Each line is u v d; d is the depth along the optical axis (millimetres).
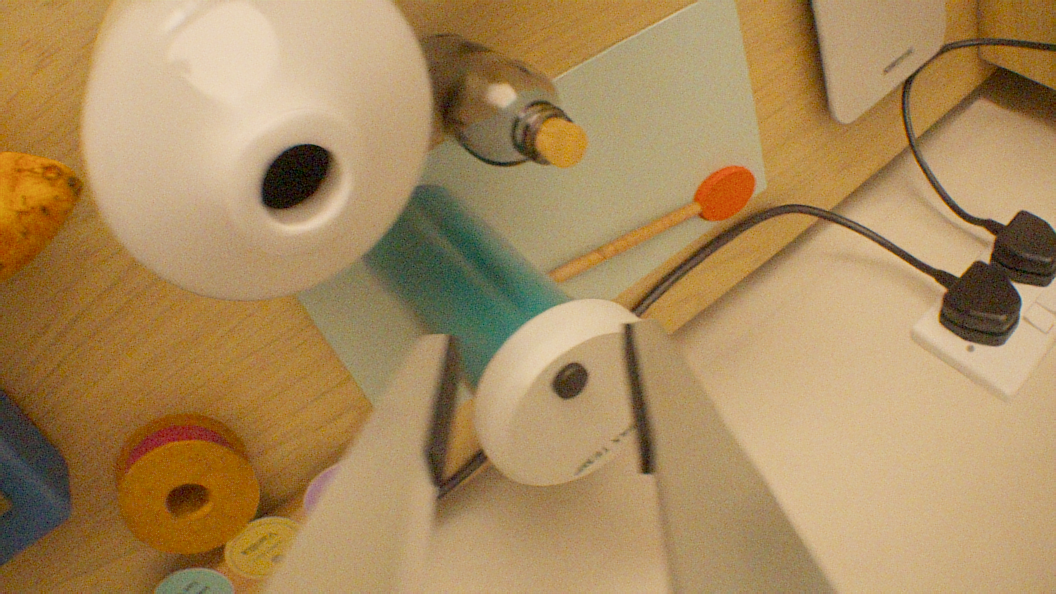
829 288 486
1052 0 430
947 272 426
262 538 359
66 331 269
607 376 240
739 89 404
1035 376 378
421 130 182
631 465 439
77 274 262
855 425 406
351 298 339
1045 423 355
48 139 232
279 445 357
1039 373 378
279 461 361
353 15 157
